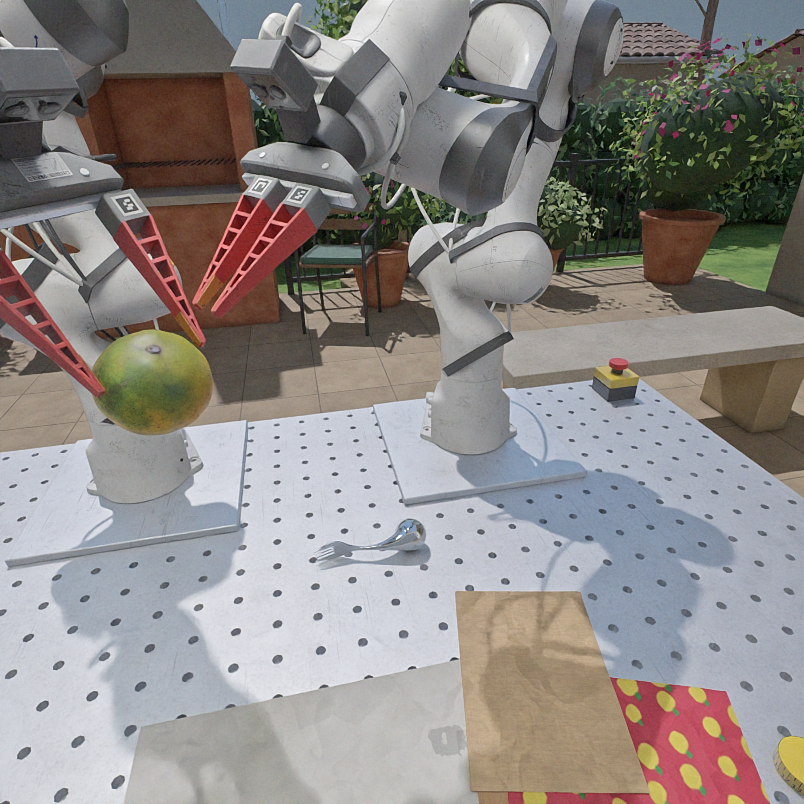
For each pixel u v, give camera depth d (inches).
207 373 14.99
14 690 23.48
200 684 23.53
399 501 34.54
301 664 24.27
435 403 38.01
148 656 24.81
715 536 30.85
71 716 22.40
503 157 19.21
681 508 33.06
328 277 172.68
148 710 22.55
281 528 32.27
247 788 19.84
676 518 32.27
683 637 25.06
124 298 28.92
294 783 19.96
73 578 29.13
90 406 31.12
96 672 24.15
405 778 20.02
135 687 23.52
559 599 27.07
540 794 19.37
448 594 27.59
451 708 22.32
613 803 19.07
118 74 118.60
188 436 40.12
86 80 28.54
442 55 17.75
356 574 28.93
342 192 15.71
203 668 24.21
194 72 118.41
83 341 29.13
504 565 29.26
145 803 19.49
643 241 174.02
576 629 25.52
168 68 116.96
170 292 15.25
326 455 39.04
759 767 20.09
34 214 13.58
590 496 34.27
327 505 34.07
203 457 38.22
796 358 87.64
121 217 14.82
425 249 33.66
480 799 19.30
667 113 145.46
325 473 37.09
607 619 26.03
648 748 20.69
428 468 36.43
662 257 168.62
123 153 139.62
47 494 34.85
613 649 24.59
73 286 27.69
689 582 27.93
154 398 13.67
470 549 30.38
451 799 19.38
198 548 30.94
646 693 22.62
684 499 33.80
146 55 116.06
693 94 143.70
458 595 27.42
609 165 174.44
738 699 22.40
